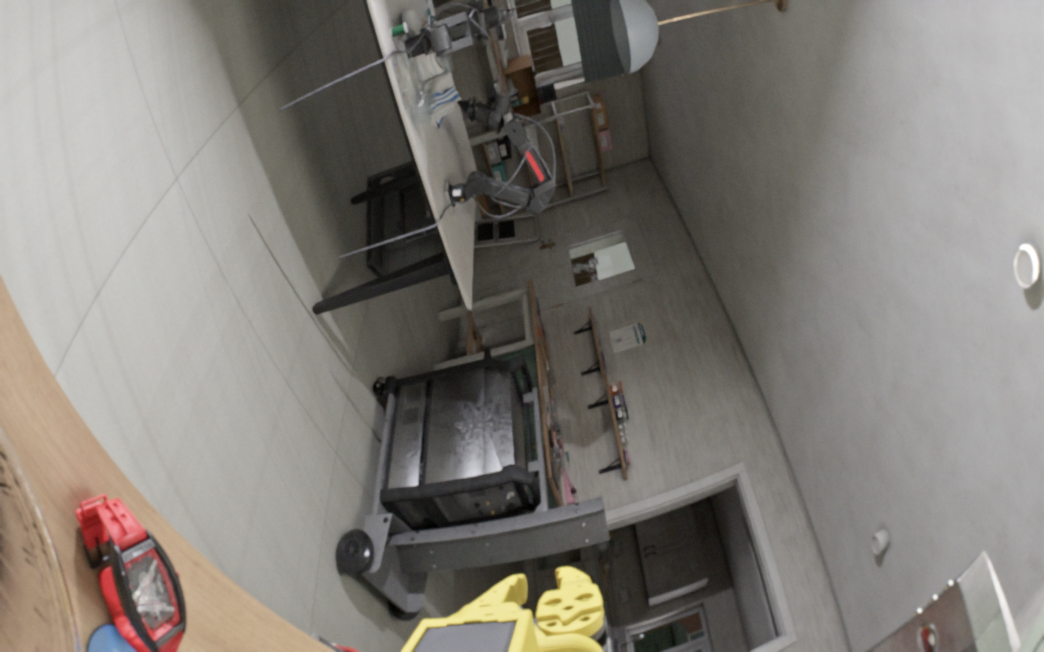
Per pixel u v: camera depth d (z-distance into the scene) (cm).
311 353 181.1
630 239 462.8
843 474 180.8
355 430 202.8
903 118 114.7
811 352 214.5
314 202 210.2
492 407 210.7
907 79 108.1
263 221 163.5
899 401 132.1
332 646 50.1
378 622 166.1
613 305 407.0
